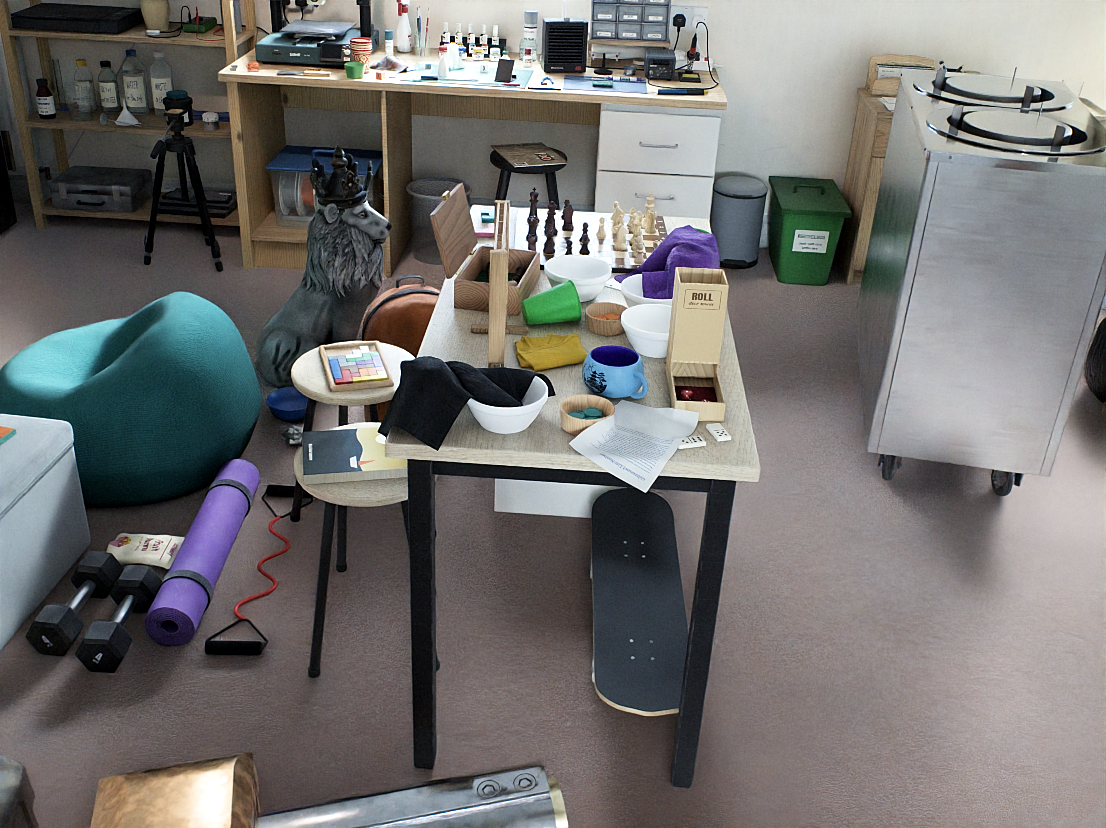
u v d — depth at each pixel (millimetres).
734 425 1884
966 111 2977
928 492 3135
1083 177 2596
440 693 2352
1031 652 2551
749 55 4457
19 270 4245
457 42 4401
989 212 2676
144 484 2814
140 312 3120
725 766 2208
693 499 3050
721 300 1916
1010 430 2922
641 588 2552
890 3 4335
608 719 2307
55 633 2362
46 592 2549
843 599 2692
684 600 2663
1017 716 2367
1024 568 2836
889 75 4335
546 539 2857
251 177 4252
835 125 4569
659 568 2619
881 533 2946
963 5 4324
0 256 4360
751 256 4580
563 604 2629
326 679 2373
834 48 4426
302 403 3386
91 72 4634
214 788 1534
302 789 2112
